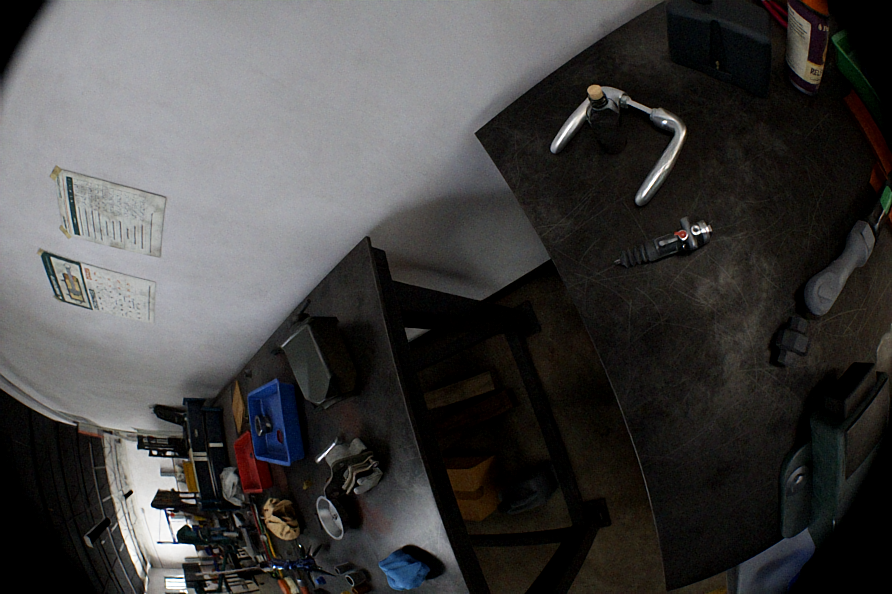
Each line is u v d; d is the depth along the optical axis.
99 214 0.318
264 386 0.725
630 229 0.280
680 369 0.217
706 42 0.170
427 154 0.538
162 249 0.481
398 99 0.418
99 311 0.516
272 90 0.332
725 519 0.119
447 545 0.325
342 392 0.472
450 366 1.473
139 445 3.562
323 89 0.363
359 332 0.551
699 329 0.212
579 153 0.334
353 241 0.701
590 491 0.877
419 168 0.564
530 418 1.141
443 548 0.327
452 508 0.384
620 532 0.721
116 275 0.459
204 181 0.407
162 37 0.177
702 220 0.212
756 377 0.156
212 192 0.434
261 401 0.859
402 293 0.691
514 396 1.198
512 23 0.335
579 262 0.314
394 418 0.449
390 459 0.436
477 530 1.124
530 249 1.018
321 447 0.577
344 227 0.647
